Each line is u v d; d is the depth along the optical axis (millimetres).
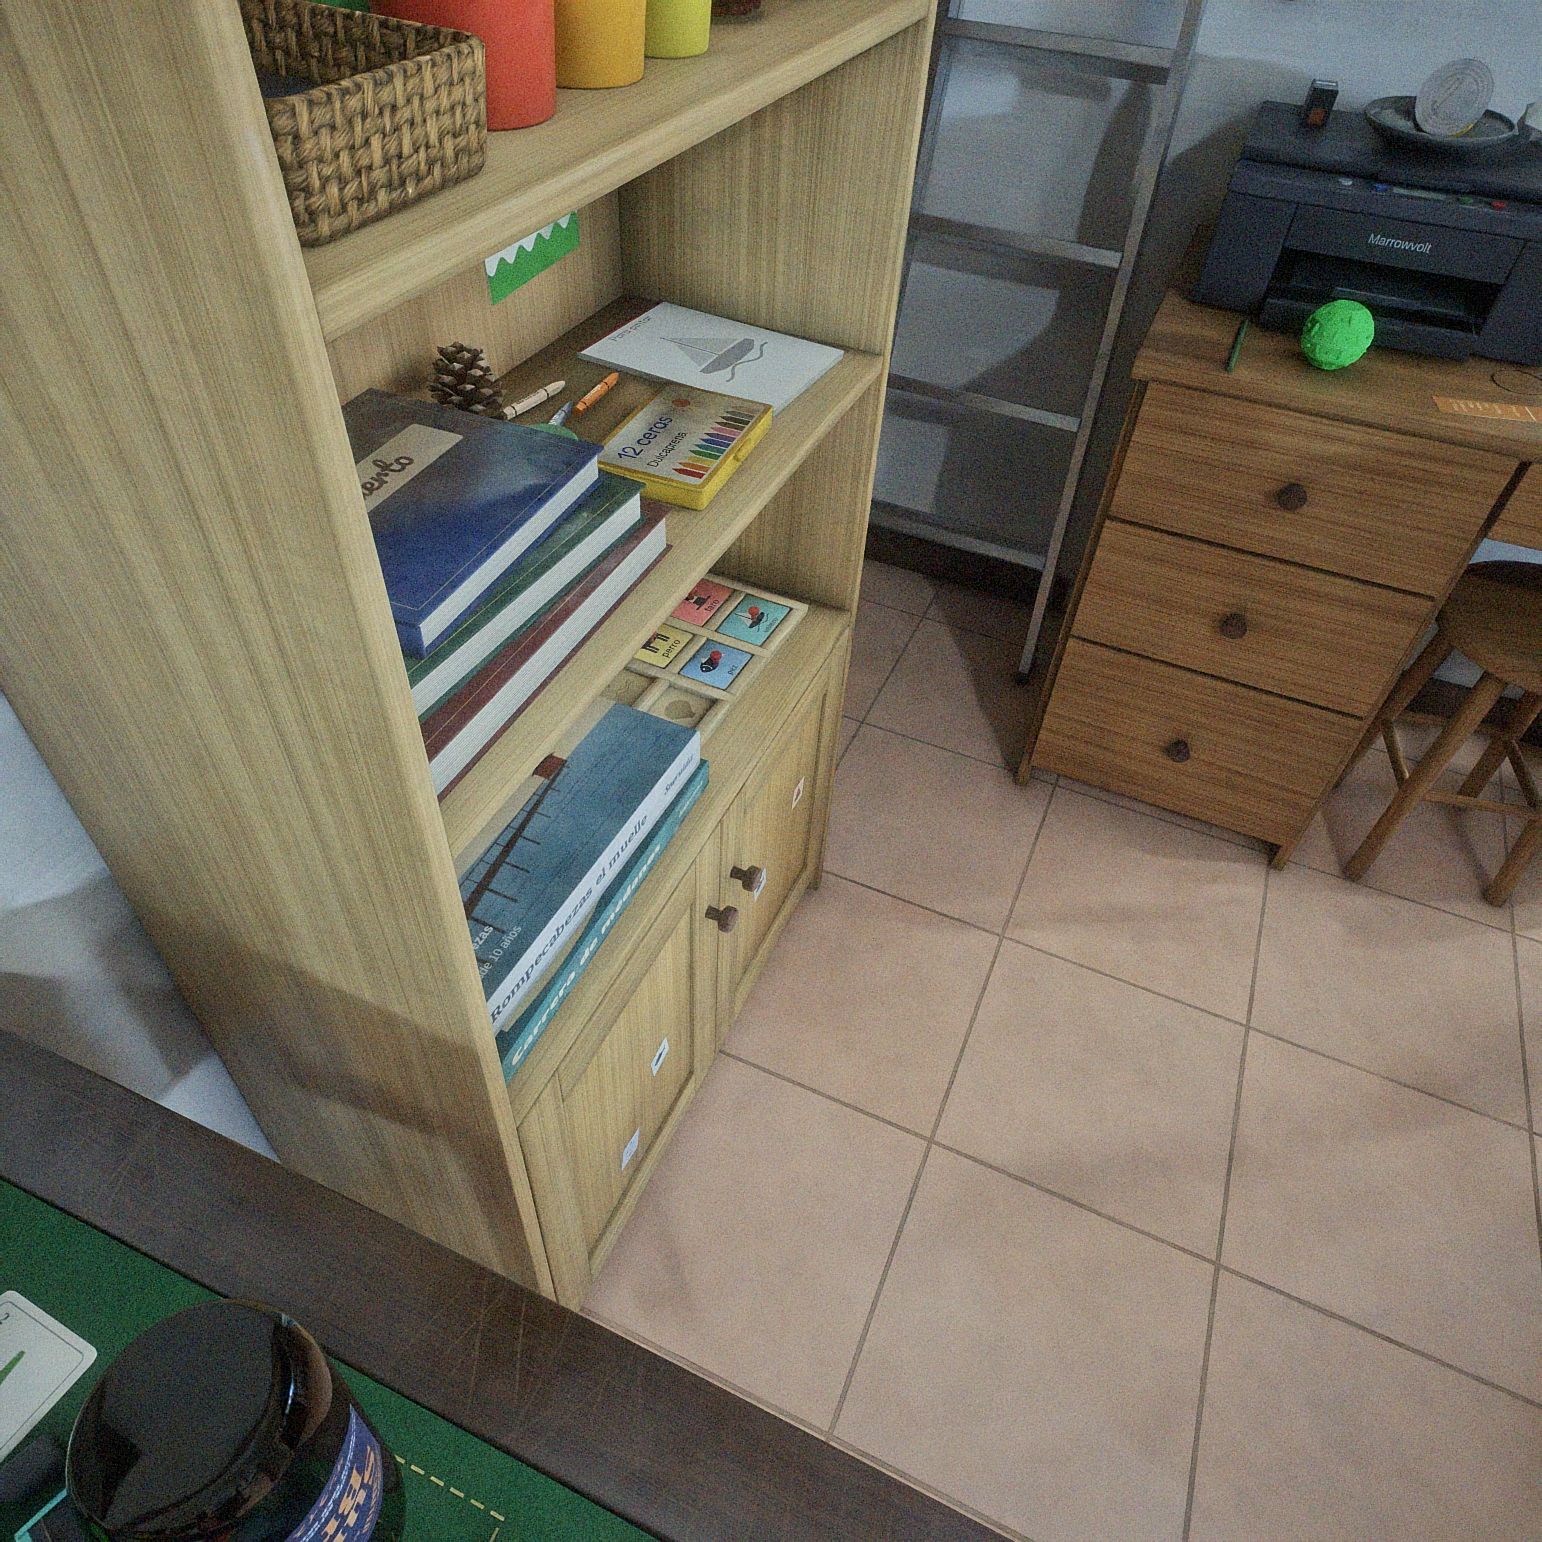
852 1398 1159
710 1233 1273
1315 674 1472
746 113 637
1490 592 1525
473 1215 931
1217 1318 1239
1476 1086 1475
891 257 1000
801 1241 1272
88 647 568
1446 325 1391
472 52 447
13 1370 494
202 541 469
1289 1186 1357
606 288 1102
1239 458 1331
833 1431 1136
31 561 536
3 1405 485
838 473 1167
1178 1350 1213
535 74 526
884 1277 1249
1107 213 1724
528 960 802
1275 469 1322
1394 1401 1191
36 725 654
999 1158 1359
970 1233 1290
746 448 873
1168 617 1505
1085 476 2011
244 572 471
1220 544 1419
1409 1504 1124
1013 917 1635
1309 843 1781
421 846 562
